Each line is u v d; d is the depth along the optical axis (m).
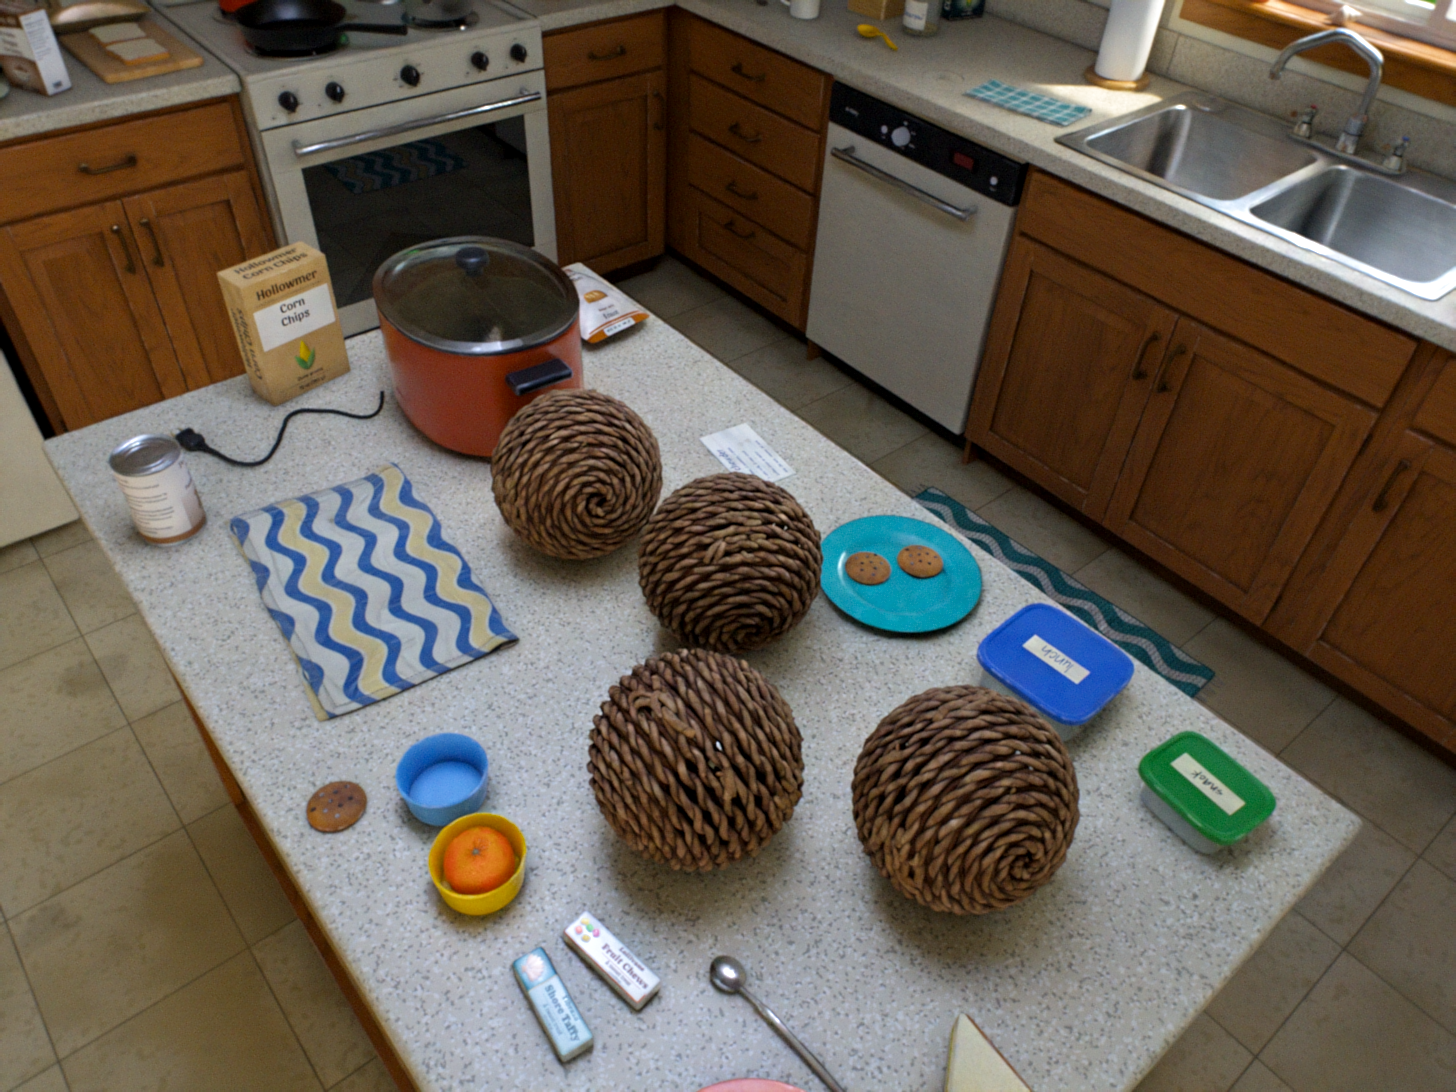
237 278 1.386
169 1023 1.770
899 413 3.127
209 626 1.196
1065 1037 0.908
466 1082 0.859
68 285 2.412
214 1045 1.748
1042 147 2.293
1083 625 1.190
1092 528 2.778
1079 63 2.692
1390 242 2.286
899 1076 0.878
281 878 1.827
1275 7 2.416
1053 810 0.897
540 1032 0.890
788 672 1.188
